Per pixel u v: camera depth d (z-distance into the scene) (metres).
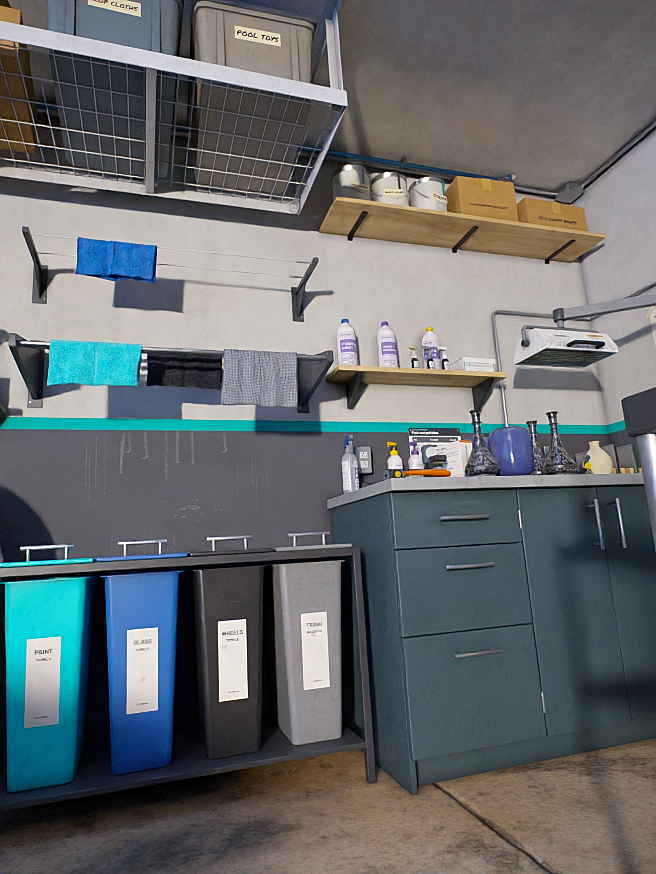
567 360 2.358
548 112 2.443
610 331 2.811
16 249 2.149
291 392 1.955
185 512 2.136
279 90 1.753
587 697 1.794
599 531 1.890
